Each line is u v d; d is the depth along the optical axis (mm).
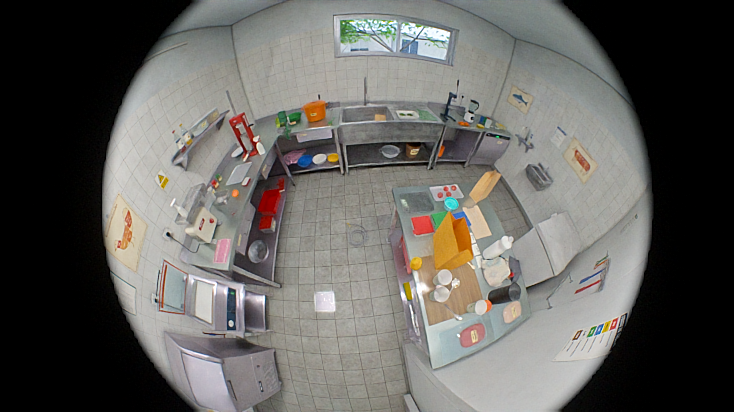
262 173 1373
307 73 1613
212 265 709
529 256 1135
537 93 1213
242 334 690
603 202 509
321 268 1650
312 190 2312
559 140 1136
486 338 549
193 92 556
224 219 947
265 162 1430
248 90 1492
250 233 1602
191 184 831
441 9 887
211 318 507
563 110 874
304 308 1364
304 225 1961
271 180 2137
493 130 2044
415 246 909
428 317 667
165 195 490
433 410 320
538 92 1184
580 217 930
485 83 1883
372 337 1234
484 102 2215
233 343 701
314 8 797
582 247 846
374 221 2033
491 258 794
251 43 903
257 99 1675
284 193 1988
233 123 1099
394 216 1388
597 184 598
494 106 2264
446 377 382
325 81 1784
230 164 1379
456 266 752
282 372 845
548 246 899
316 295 1463
